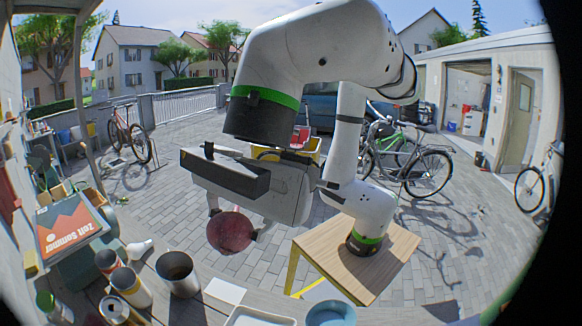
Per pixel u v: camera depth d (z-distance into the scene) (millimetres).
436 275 686
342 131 602
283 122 245
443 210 1357
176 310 287
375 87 241
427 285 651
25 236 306
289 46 209
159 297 313
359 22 140
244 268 1208
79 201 413
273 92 237
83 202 421
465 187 1555
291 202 219
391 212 462
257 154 2490
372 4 136
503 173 1309
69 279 209
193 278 336
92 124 3144
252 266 1230
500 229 566
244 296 355
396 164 2676
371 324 211
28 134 1686
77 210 371
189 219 1763
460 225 1024
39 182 1303
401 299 656
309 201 223
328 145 3756
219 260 1279
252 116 237
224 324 257
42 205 646
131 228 555
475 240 729
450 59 3300
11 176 437
